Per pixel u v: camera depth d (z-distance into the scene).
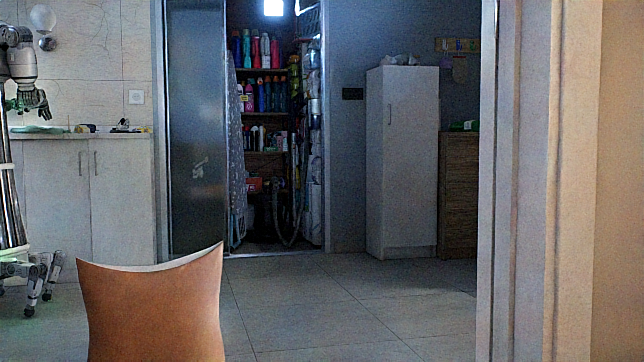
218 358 1.997
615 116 0.947
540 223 0.943
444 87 4.254
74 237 3.283
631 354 0.992
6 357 2.199
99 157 3.280
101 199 3.300
